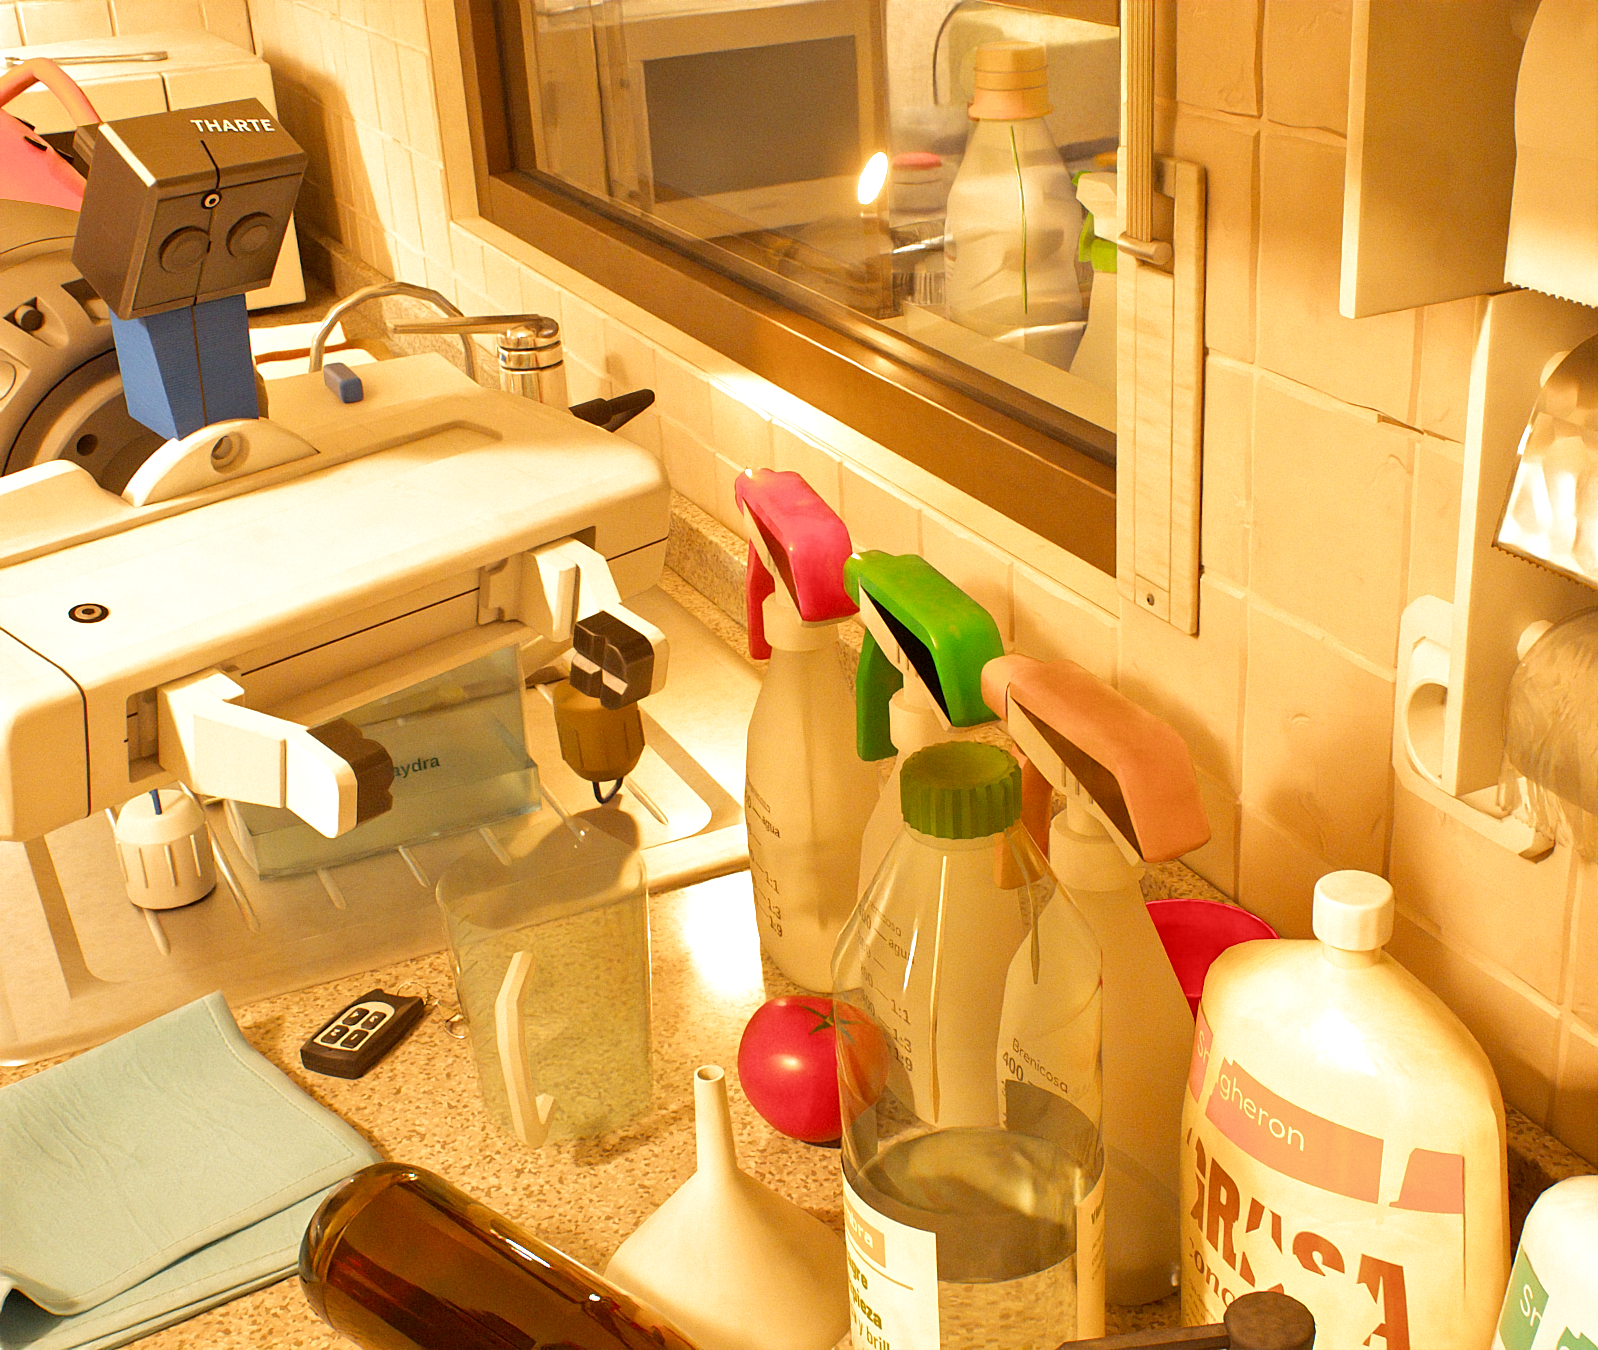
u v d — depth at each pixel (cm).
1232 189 87.0
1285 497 88.4
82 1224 88.2
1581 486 61.5
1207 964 91.4
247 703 49.2
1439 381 78.3
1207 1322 71.6
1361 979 63.9
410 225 207.4
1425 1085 62.0
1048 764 76.9
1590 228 53.8
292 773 45.6
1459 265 63.0
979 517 117.5
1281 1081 64.7
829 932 100.3
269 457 53.2
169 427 51.5
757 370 144.4
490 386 186.6
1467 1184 62.3
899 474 124.8
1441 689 81.3
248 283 51.6
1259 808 95.9
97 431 53.2
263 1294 84.8
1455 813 81.6
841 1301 81.1
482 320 148.8
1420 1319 64.1
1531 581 68.8
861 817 98.7
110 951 110.1
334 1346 81.9
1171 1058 77.4
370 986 105.2
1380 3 58.6
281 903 113.6
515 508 53.2
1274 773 93.8
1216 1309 70.7
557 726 118.9
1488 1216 62.5
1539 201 55.1
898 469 125.6
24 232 55.0
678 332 155.9
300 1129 92.5
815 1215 87.4
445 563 51.0
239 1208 88.2
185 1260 85.7
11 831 44.9
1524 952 81.3
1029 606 110.8
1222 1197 68.6
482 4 185.2
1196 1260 71.6
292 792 45.9
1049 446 113.9
